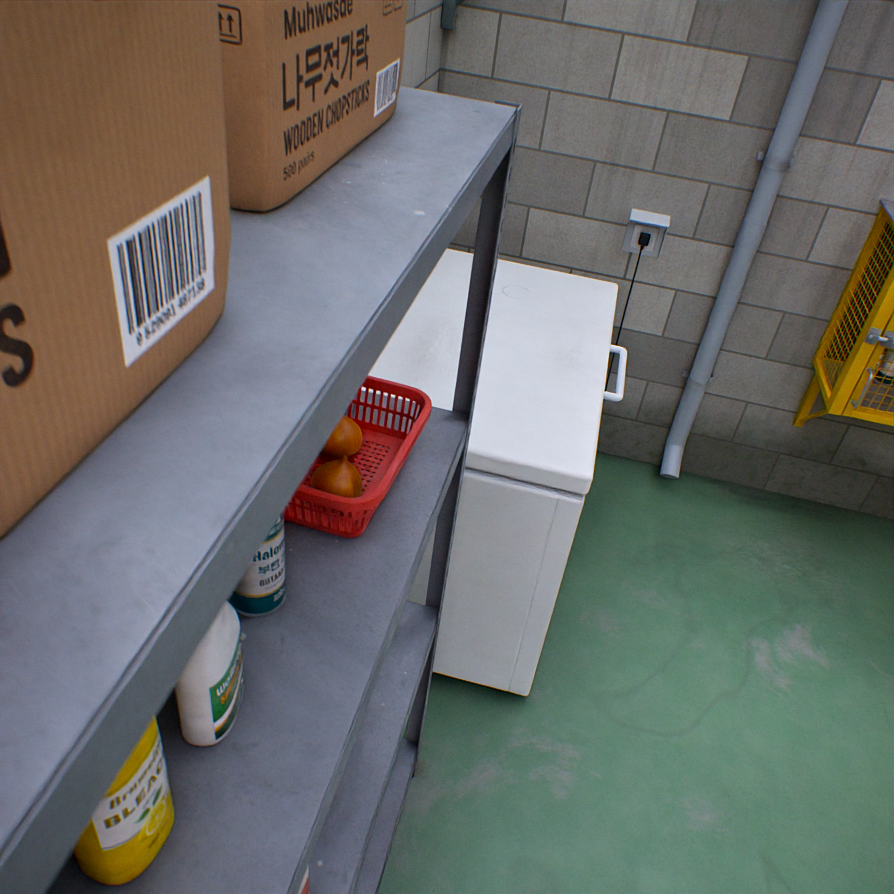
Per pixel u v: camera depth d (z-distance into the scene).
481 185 0.921
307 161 0.735
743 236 2.659
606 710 2.349
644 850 2.023
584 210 2.811
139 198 0.396
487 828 2.018
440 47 2.580
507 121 1.041
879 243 2.651
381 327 0.593
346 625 1.011
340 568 1.089
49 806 0.273
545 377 2.107
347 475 1.153
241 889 0.746
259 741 0.869
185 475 0.406
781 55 2.408
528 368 2.134
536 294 2.510
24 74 0.301
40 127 0.316
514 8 2.492
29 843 0.265
